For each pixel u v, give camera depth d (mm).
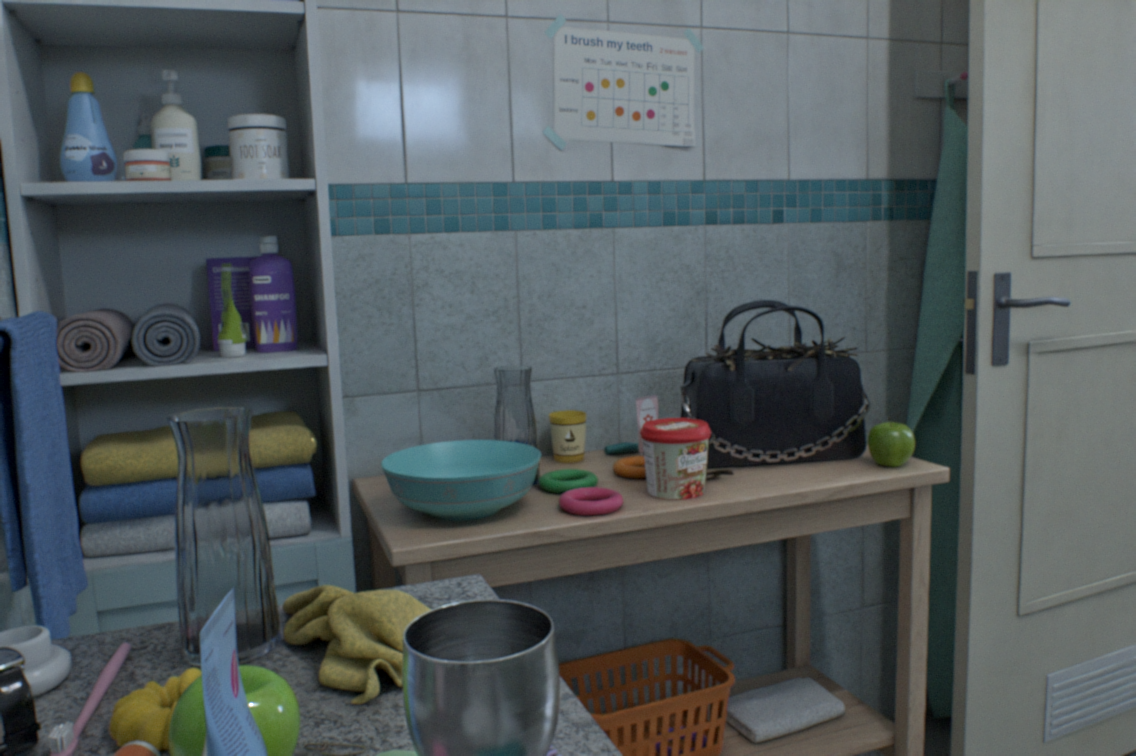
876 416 2056
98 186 1219
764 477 1563
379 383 1658
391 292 1647
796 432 1638
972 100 1596
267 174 1343
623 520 1369
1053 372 1723
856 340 2013
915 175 2017
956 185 1958
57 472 976
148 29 1333
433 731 405
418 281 1662
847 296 1991
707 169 1837
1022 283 1662
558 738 608
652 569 1900
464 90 1650
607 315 1799
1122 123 1730
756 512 1487
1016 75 1600
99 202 1402
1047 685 1817
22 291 1198
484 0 1643
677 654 1801
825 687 1889
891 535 2111
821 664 2084
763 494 1459
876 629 2129
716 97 1826
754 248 1896
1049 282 1692
